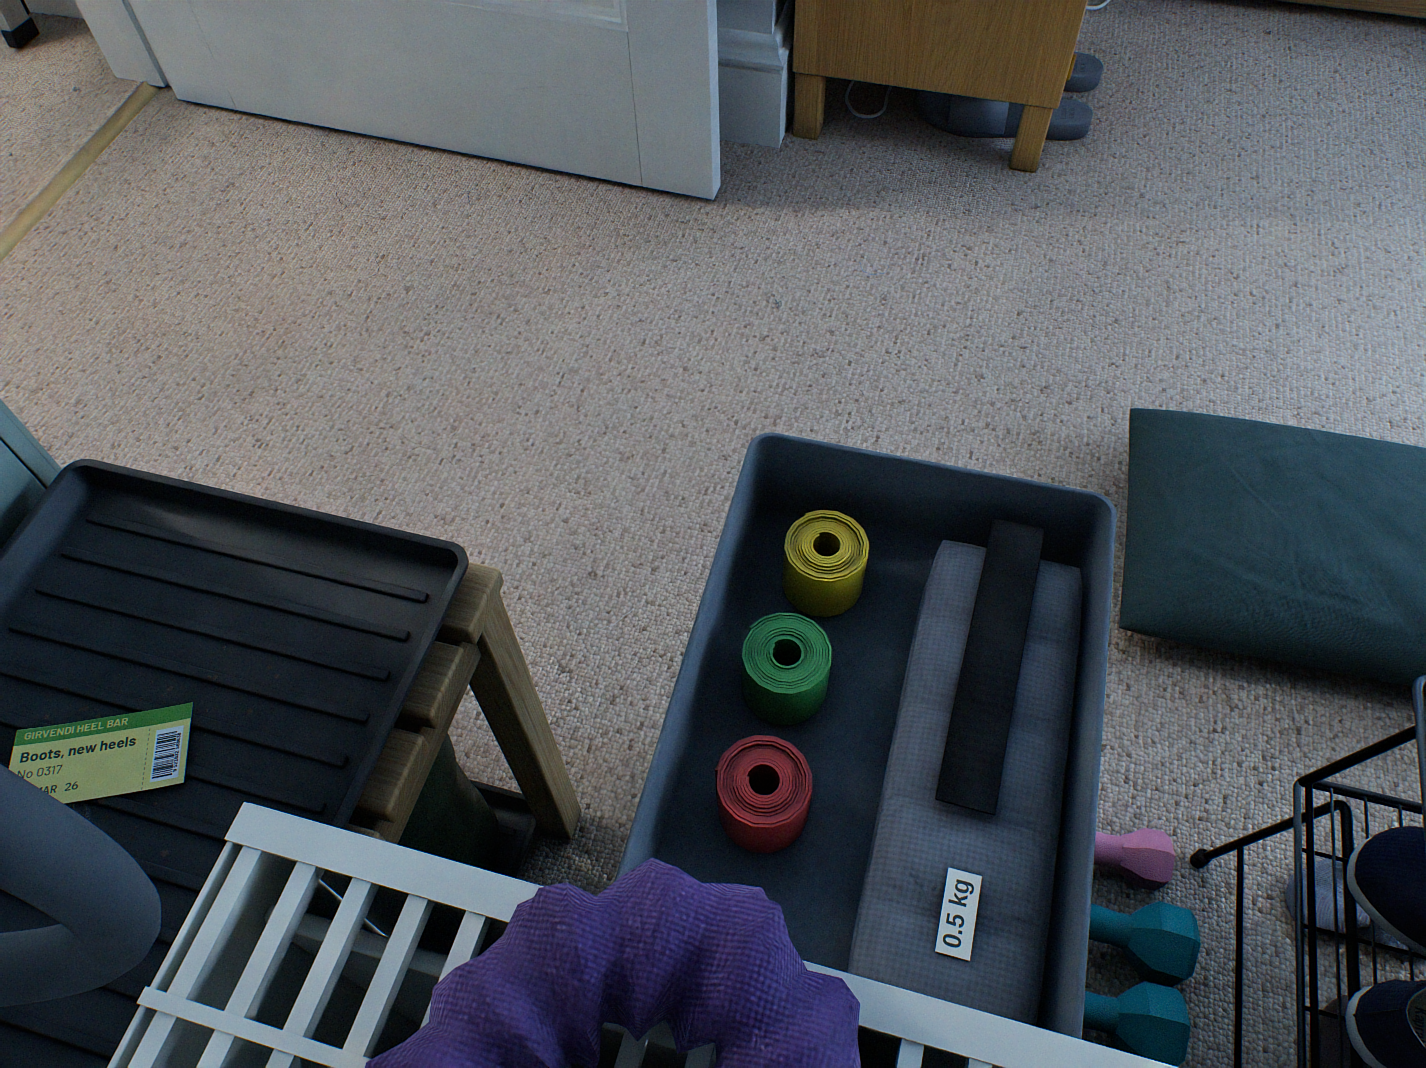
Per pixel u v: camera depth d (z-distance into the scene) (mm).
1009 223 1514
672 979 183
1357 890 738
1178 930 921
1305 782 828
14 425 696
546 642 1163
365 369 1392
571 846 1039
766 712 604
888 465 636
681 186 1541
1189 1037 932
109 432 1345
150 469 1310
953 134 1625
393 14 1453
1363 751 774
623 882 199
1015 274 1457
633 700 1123
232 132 1678
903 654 638
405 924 211
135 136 1679
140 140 1673
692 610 1181
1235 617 1067
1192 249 1475
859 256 1485
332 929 211
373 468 1302
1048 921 511
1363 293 1420
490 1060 176
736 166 1599
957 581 606
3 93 1751
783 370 1372
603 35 1379
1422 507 1095
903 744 557
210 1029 229
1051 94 1461
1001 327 1404
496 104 1524
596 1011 181
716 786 574
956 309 1424
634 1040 199
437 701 634
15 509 708
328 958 208
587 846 1039
